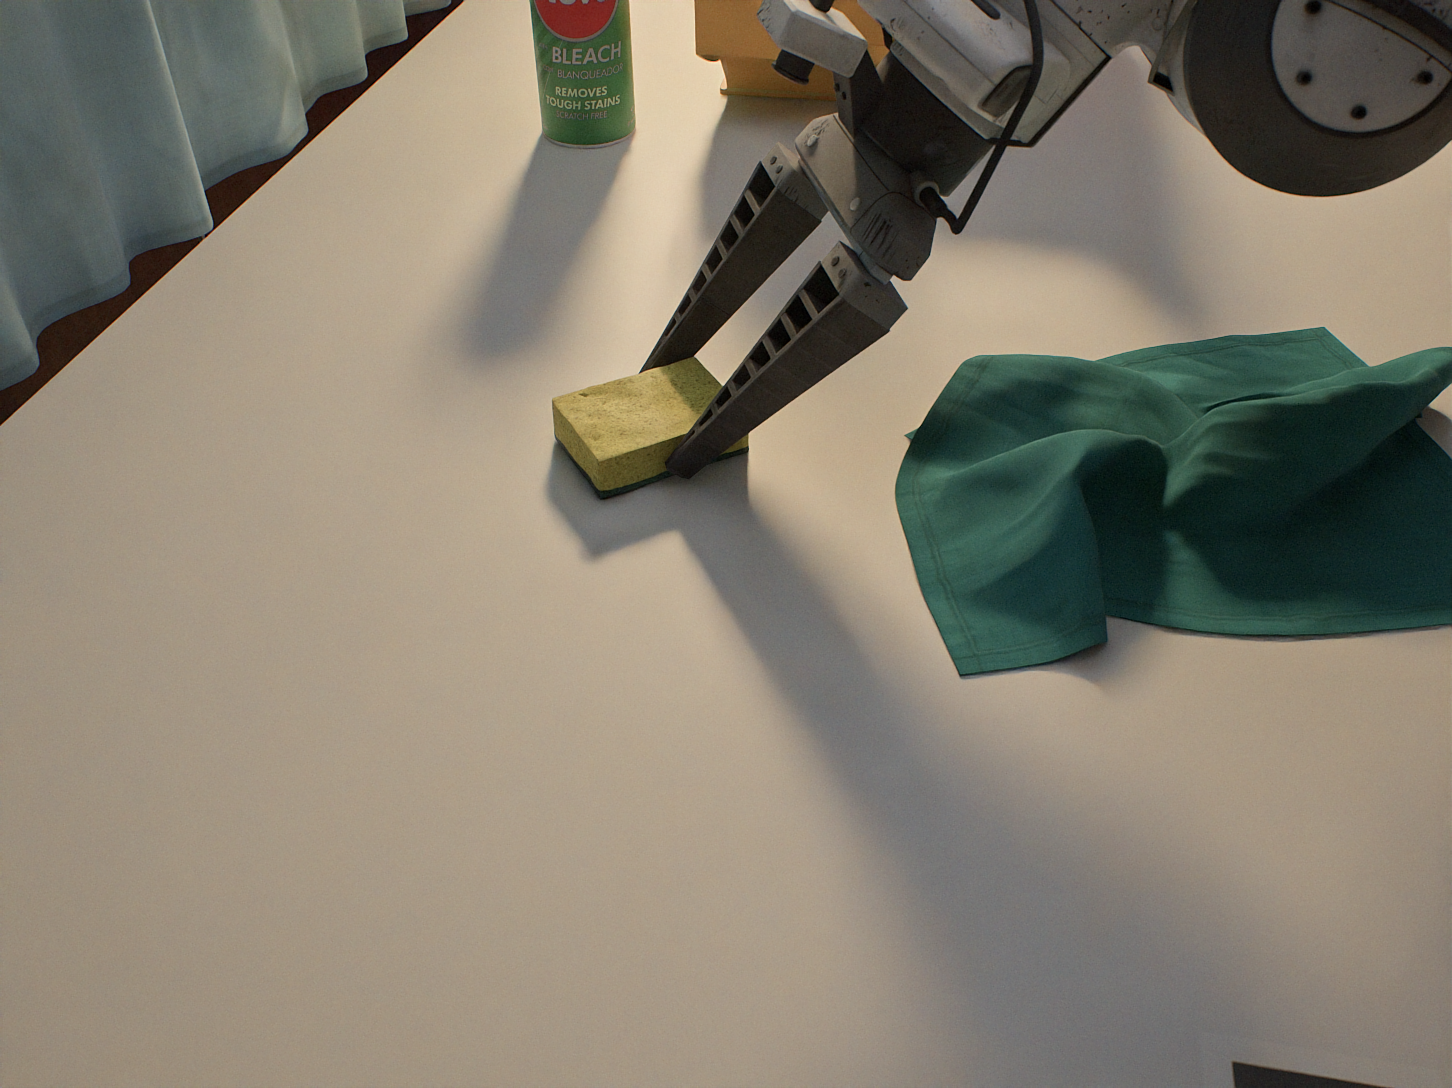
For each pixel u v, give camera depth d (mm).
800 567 590
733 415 606
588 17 872
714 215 850
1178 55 515
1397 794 490
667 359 677
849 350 580
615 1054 415
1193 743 510
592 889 462
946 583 575
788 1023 423
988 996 429
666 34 1099
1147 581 579
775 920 452
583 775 501
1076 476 570
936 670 541
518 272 795
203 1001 430
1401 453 648
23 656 551
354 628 562
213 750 512
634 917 453
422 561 595
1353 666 540
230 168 899
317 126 1538
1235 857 470
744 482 637
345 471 646
